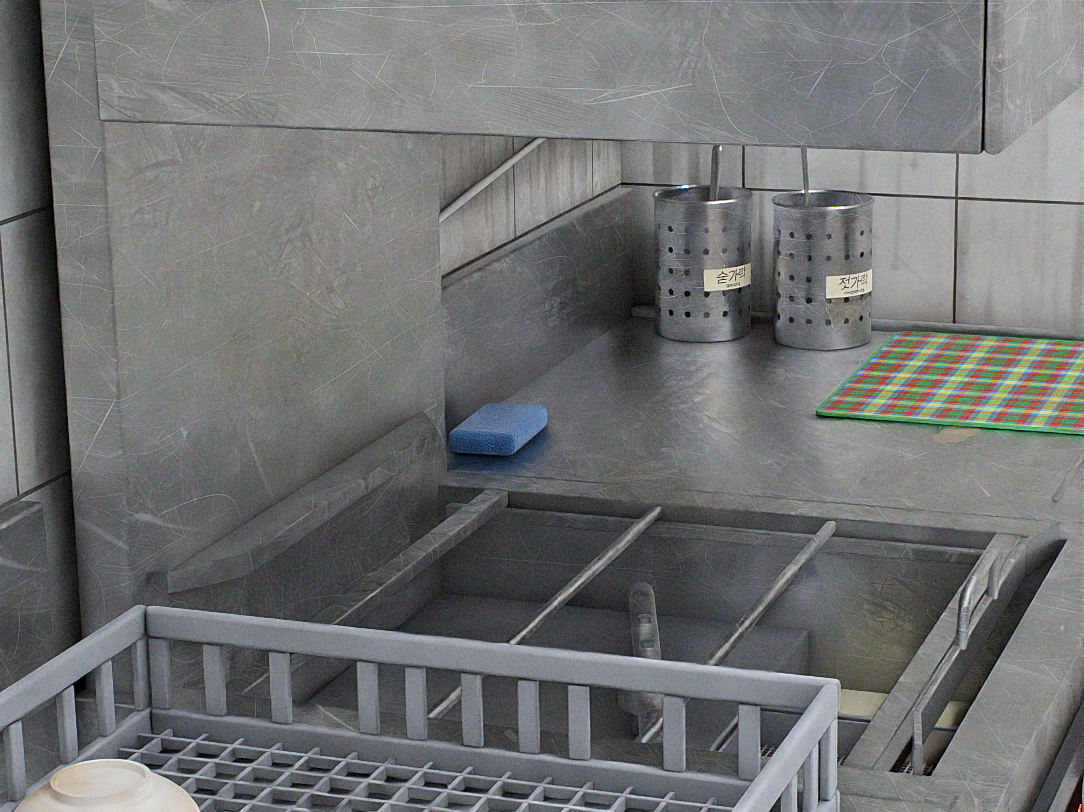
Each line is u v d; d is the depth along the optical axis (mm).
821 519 2325
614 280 3056
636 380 2814
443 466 2459
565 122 1692
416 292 2369
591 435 2602
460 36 1702
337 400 2225
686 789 1702
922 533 2296
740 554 2360
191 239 1959
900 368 2826
